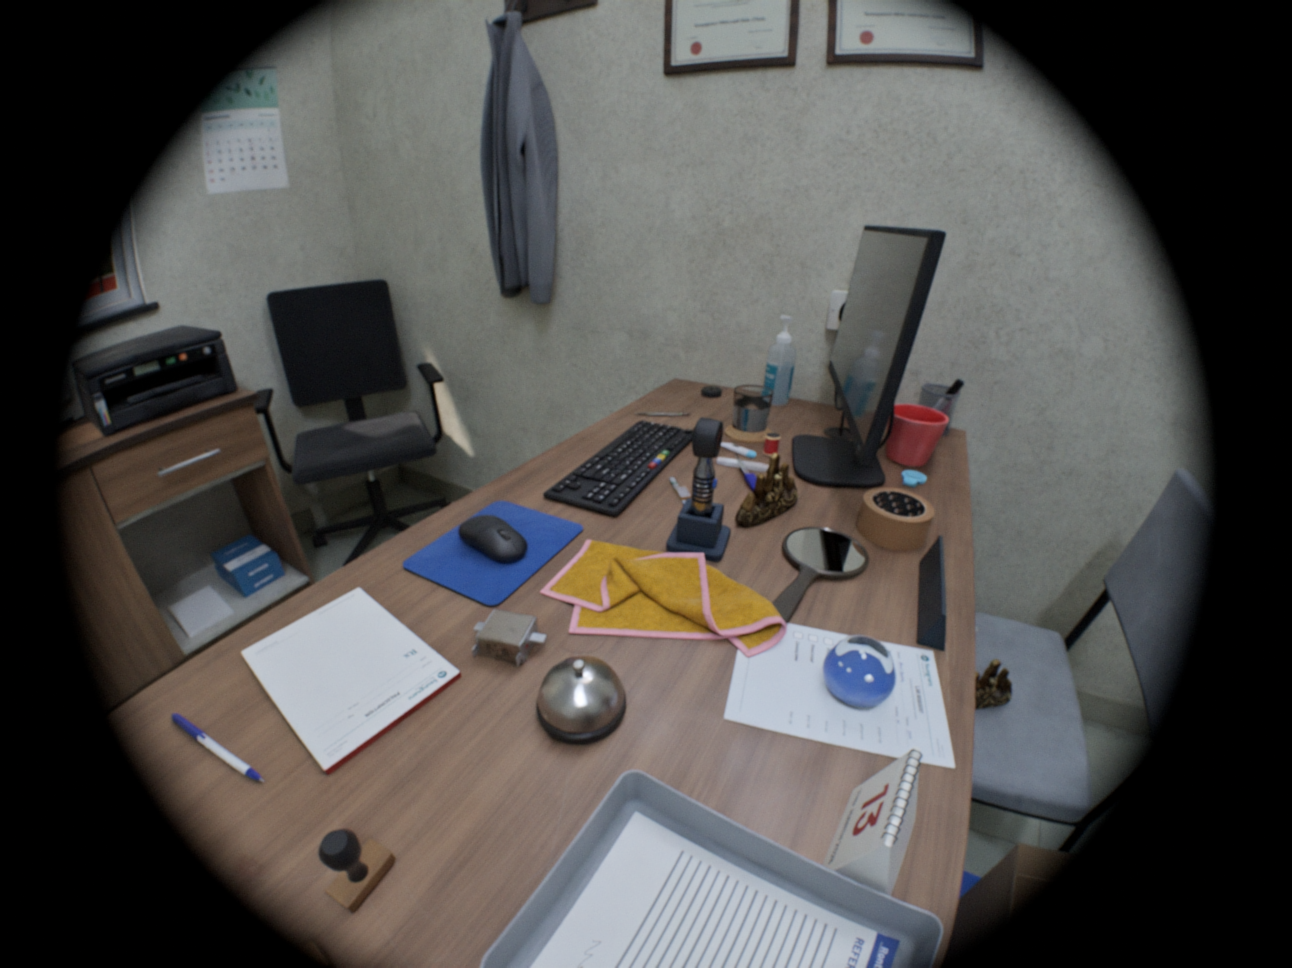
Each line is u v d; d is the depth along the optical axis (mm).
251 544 1650
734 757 428
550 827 373
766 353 1288
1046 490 1077
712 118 1107
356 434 1779
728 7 973
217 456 1302
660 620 575
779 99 1022
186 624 1404
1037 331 965
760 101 1042
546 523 750
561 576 643
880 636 554
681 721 461
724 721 461
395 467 2366
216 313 1544
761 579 644
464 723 455
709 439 613
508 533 674
